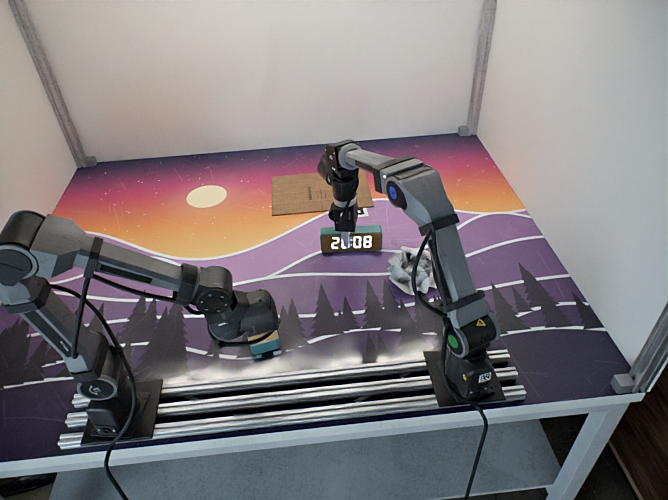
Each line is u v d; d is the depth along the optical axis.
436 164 1.653
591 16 1.050
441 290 0.871
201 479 1.369
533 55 1.317
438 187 0.895
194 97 1.639
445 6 1.535
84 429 0.967
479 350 0.928
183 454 0.983
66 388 1.041
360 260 1.308
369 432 0.997
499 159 1.606
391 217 1.443
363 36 1.568
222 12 1.486
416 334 1.113
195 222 1.461
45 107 1.543
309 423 0.959
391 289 1.223
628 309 1.017
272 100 1.670
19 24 1.428
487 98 1.659
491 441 1.420
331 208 1.252
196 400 0.983
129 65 1.556
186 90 1.622
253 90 1.643
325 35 1.555
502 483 1.330
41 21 1.455
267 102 1.673
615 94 0.995
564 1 1.147
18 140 1.378
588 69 1.078
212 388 1.005
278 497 1.325
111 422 0.893
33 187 1.432
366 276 1.261
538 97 1.311
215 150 1.765
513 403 0.974
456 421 0.983
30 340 1.144
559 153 1.231
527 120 1.385
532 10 1.300
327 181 1.223
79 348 0.814
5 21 1.368
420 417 0.962
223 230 1.427
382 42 1.585
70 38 1.491
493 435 1.433
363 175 1.611
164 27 1.497
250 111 1.687
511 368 1.011
